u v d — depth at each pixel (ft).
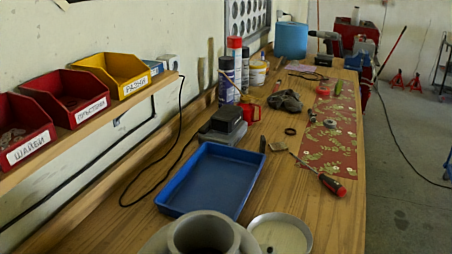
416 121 9.576
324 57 5.830
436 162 7.202
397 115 10.035
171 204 2.340
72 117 1.419
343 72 5.580
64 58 1.844
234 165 2.828
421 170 6.926
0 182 1.029
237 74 4.009
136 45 2.560
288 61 6.190
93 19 2.007
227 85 3.753
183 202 2.364
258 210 2.284
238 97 4.196
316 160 2.881
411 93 12.176
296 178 2.640
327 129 3.459
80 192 2.223
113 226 2.108
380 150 7.923
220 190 2.500
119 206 2.312
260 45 6.504
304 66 5.847
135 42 2.537
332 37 5.579
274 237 1.979
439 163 7.146
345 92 4.575
